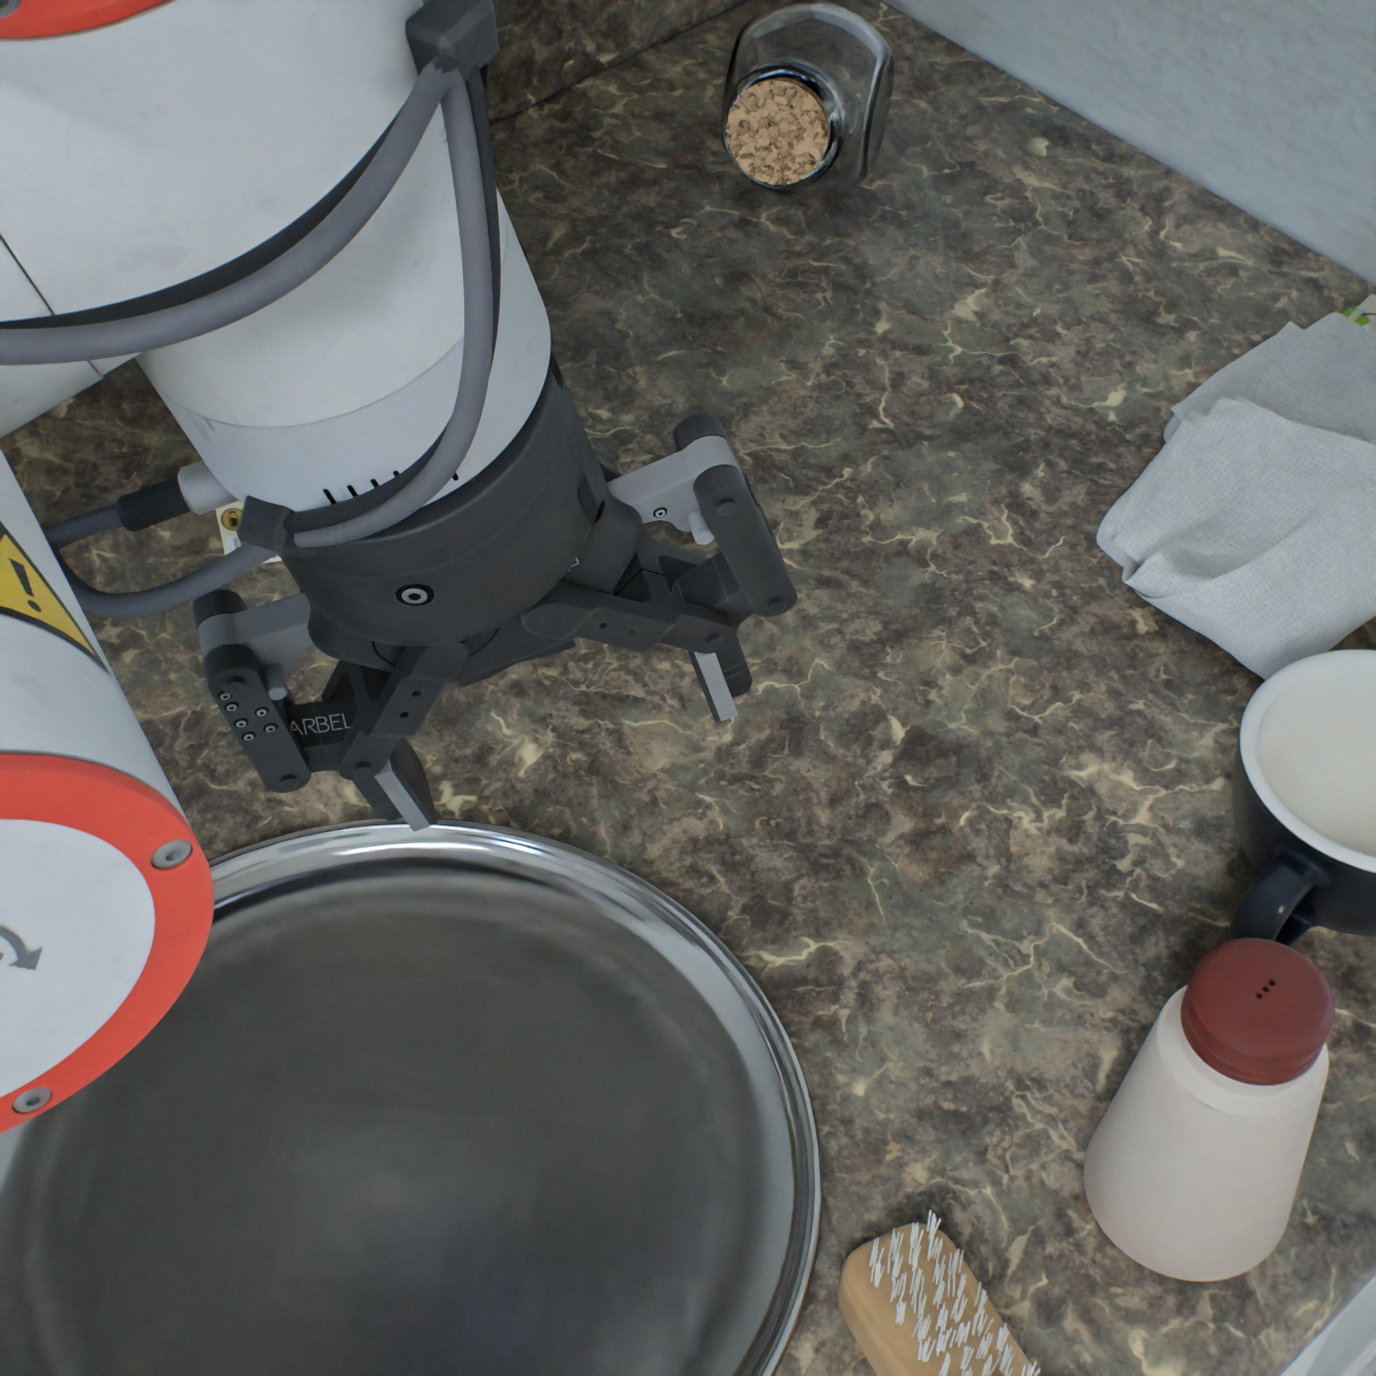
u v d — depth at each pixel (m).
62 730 0.275
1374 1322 0.795
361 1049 0.673
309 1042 0.674
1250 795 0.677
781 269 0.937
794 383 0.888
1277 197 0.961
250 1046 0.673
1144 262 0.946
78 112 0.336
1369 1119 0.666
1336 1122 0.665
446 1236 0.632
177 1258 0.625
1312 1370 0.740
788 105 0.895
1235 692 0.781
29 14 0.321
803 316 0.916
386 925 0.704
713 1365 0.605
